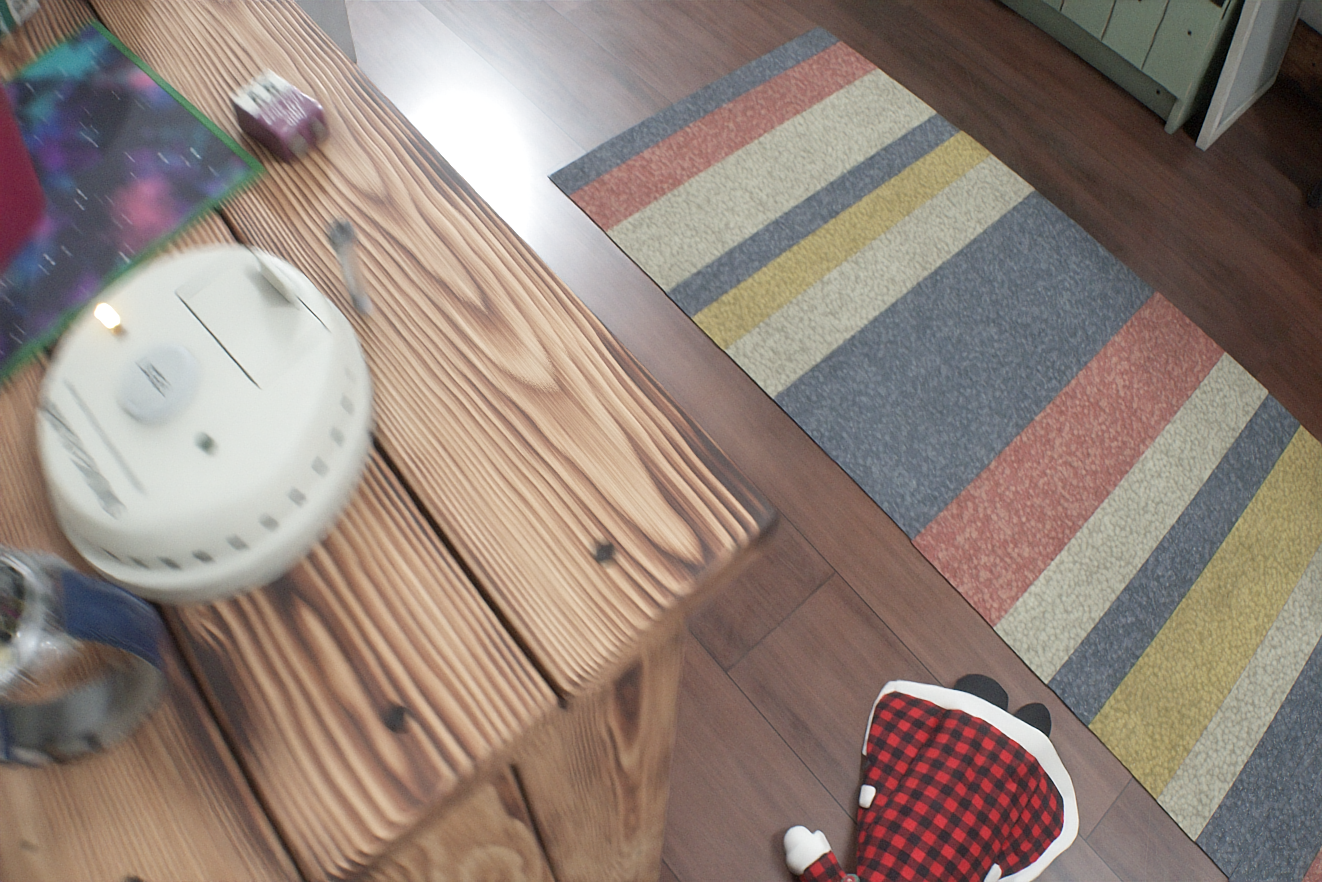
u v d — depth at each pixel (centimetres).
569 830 48.4
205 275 34.3
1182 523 124.8
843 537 122.9
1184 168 164.2
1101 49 174.8
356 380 34.8
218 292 33.9
